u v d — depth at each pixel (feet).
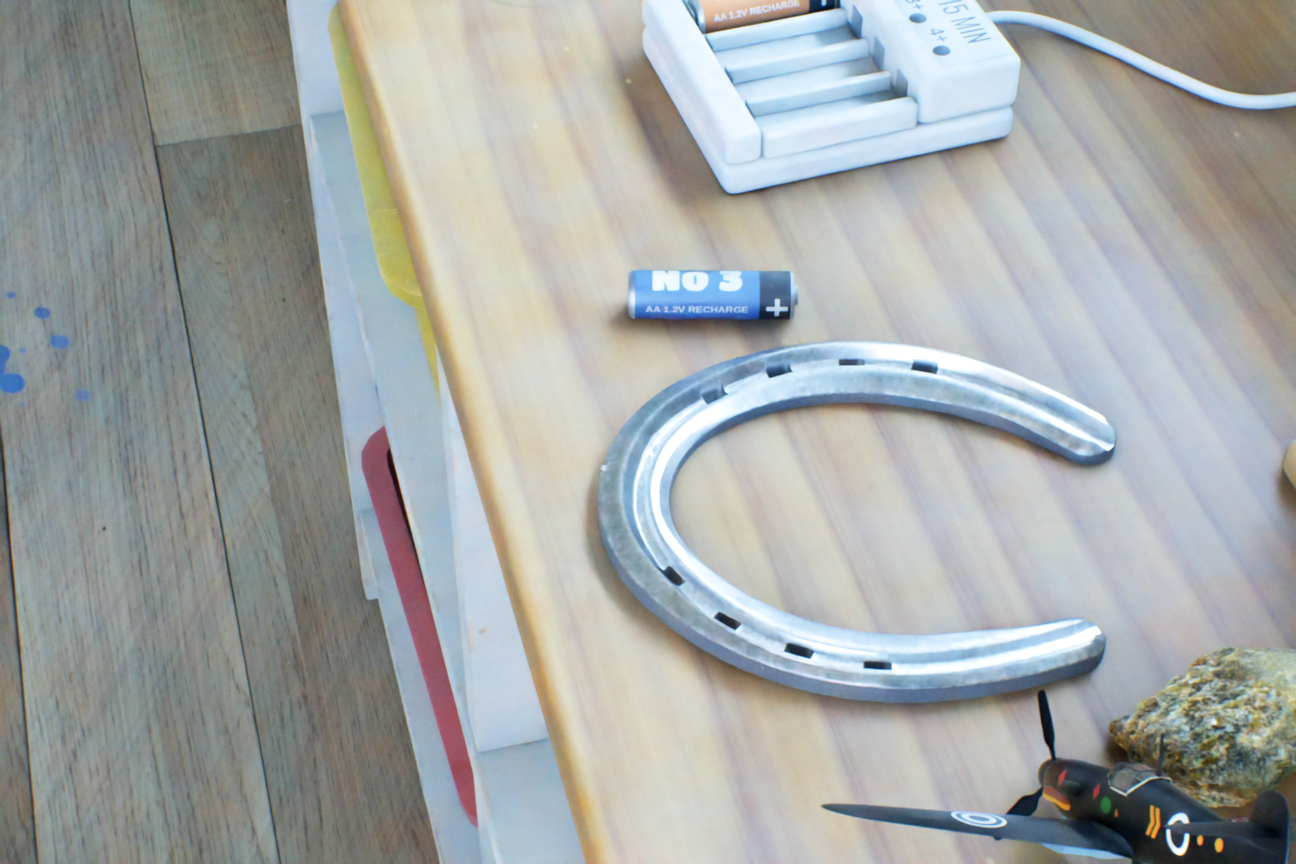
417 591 4.299
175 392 5.894
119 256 6.276
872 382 2.176
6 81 6.848
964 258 2.332
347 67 3.848
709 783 1.866
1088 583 2.020
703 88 2.406
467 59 2.577
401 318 3.997
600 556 2.043
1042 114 2.503
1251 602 2.004
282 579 5.439
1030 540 2.056
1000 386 2.176
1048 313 2.272
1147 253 2.337
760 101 2.421
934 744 1.894
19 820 4.946
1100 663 1.955
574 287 2.301
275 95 6.795
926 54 2.402
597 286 2.302
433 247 2.345
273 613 5.364
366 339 3.965
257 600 5.392
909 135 2.422
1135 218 2.377
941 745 1.893
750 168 2.382
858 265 2.324
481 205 2.393
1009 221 2.374
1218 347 2.237
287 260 6.265
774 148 2.371
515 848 3.210
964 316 2.269
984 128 2.446
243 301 6.145
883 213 2.383
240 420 5.822
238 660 5.262
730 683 1.940
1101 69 2.562
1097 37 2.580
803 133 2.370
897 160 2.446
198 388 5.907
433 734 4.727
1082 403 2.181
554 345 2.240
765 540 2.056
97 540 5.528
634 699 1.928
